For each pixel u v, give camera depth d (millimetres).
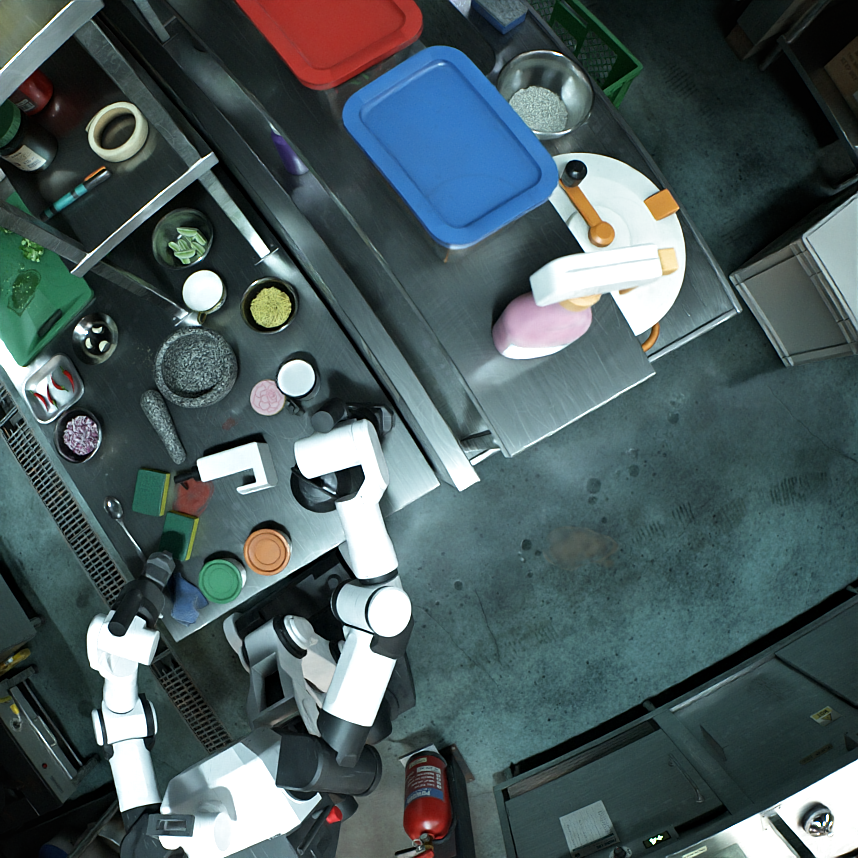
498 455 1785
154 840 1013
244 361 1103
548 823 1587
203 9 449
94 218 689
